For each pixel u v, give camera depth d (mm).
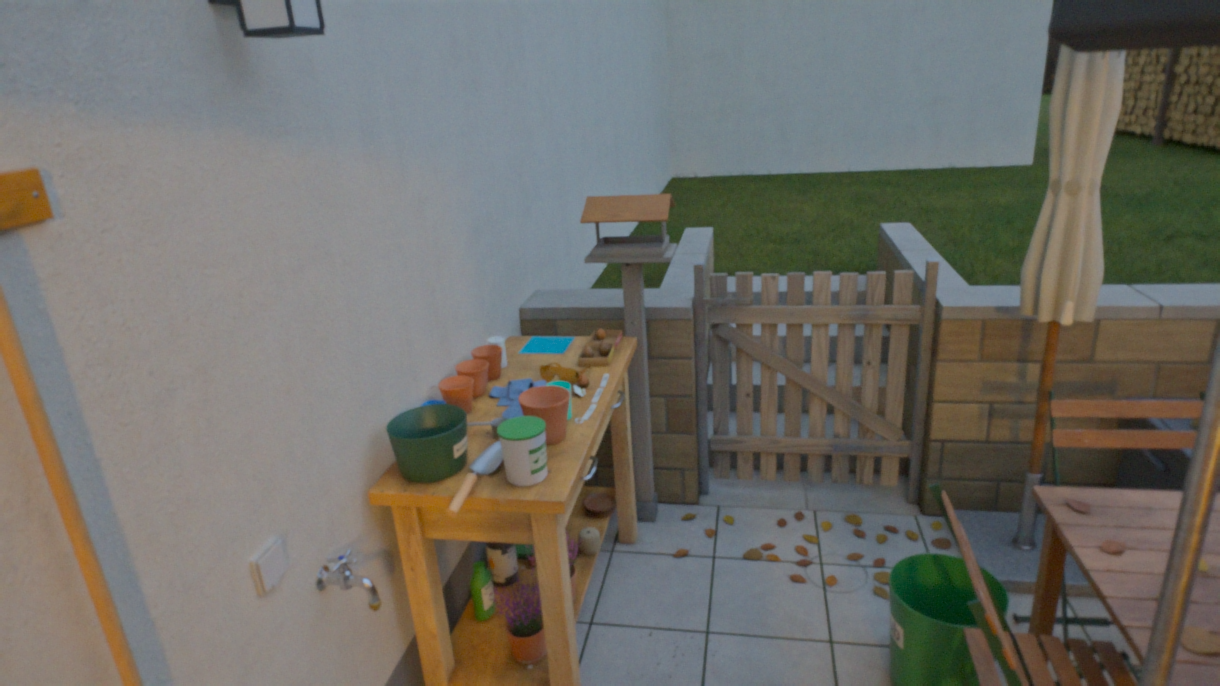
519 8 2986
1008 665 1347
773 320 2895
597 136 4451
